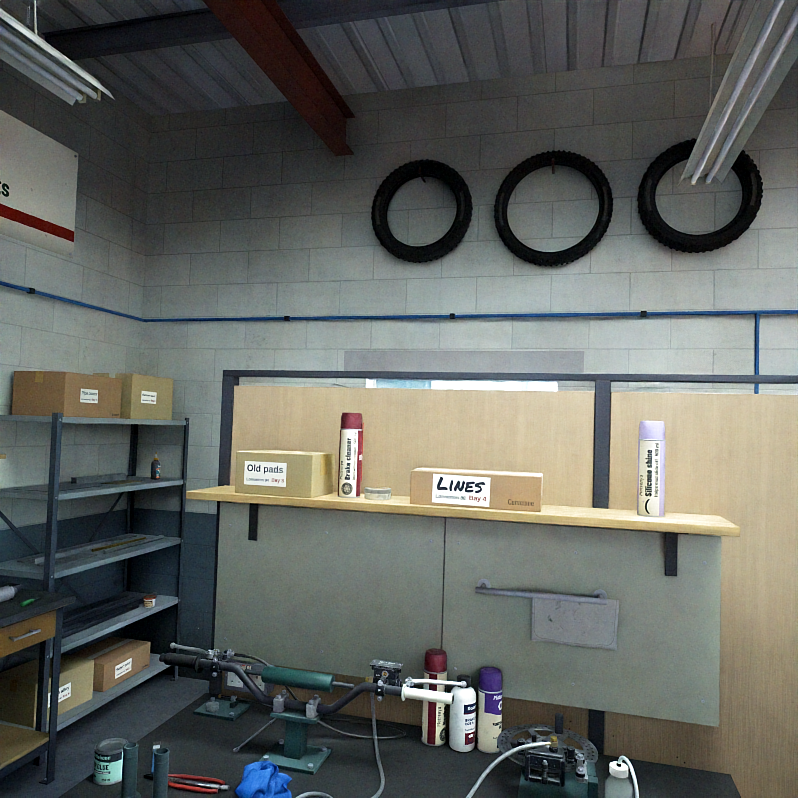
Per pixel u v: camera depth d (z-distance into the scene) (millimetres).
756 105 2642
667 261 3804
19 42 2309
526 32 3633
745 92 2560
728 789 1600
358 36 3721
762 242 3677
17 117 3640
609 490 1803
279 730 1831
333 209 4369
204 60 4021
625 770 1427
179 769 1610
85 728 3708
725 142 2921
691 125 3805
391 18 3548
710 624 1686
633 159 3881
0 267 3553
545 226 3997
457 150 4165
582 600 1706
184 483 4482
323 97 3973
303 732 1672
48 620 3092
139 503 4653
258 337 4469
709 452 1741
